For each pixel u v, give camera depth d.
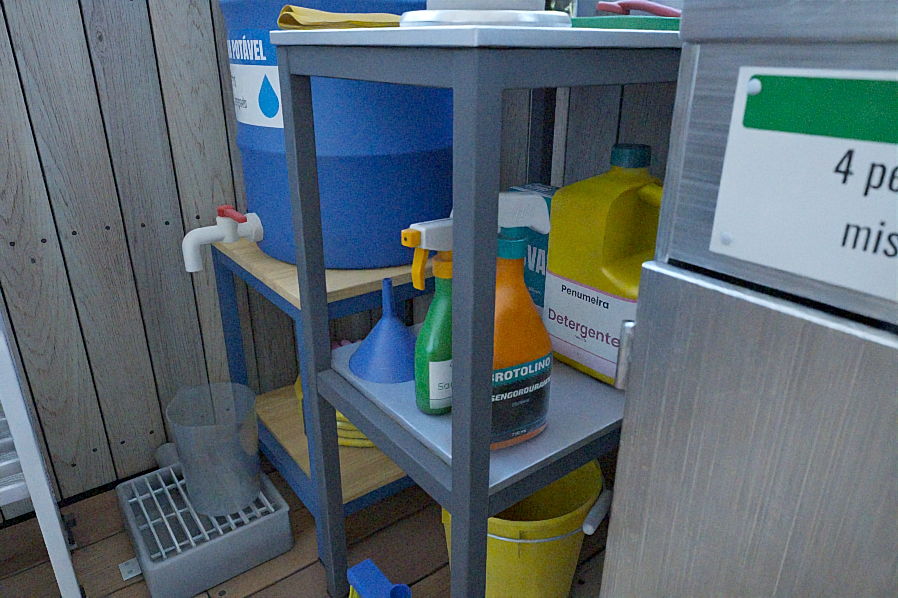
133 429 1.241
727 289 0.363
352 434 1.135
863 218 0.309
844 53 0.301
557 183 1.080
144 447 1.266
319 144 0.885
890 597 0.327
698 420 0.397
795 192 0.332
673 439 0.417
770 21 0.319
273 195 0.944
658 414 0.422
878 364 0.306
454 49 0.459
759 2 0.321
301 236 0.764
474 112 0.457
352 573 0.926
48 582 1.029
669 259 0.408
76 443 1.181
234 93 0.957
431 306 0.697
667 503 0.434
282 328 1.376
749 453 0.374
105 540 1.116
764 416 0.360
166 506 1.181
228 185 1.208
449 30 0.452
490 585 0.889
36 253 1.047
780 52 0.324
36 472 0.821
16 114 0.974
